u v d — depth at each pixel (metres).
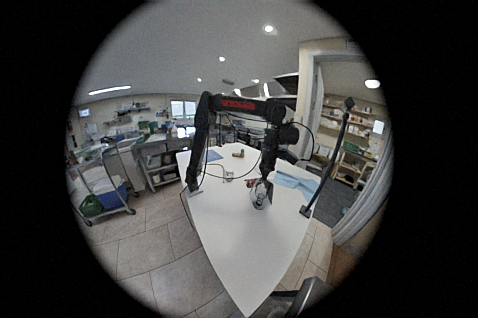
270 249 0.225
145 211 0.964
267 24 0.484
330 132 1.927
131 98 2.129
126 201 0.825
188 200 0.412
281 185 0.535
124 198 0.817
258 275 0.158
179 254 0.626
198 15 0.409
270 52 0.919
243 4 0.314
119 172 0.948
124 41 0.363
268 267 0.175
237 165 0.770
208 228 0.298
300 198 0.424
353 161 1.447
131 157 1.048
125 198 0.841
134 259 0.416
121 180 0.859
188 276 0.464
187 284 0.400
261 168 0.337
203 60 1.231
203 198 0.434
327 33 0.297
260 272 0.165
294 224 0.296
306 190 0.470
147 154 1.081
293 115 2.131
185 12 0.350
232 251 0.228
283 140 0.259
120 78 0.993
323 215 0.943
